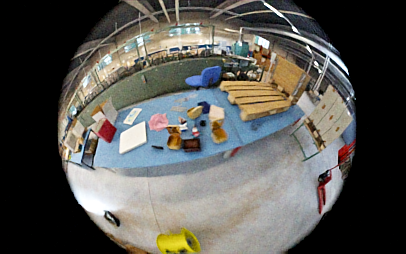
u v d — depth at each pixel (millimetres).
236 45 4902
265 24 2843
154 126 905
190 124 971
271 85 1620
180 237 330
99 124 627
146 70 1538
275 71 1343
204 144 826
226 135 839
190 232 476
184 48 5756
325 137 497
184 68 1880
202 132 910
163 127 915
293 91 1078
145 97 2117
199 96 1309
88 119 1232
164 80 1956
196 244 312
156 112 1091
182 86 2280
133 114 1061
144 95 2045
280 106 1043
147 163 666
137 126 891
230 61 2050
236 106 1183
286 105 1086
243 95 1123
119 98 1690
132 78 1508
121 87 1502
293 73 919
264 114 1078
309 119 896
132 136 798
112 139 767
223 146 815
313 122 803
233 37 5519
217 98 1284
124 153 684
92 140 915
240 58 2410
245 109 938
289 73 1013
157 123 928
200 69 2021
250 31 4926
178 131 805
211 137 875
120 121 982
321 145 590
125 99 1827
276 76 1375
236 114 1084
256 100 1071
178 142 825
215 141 817
